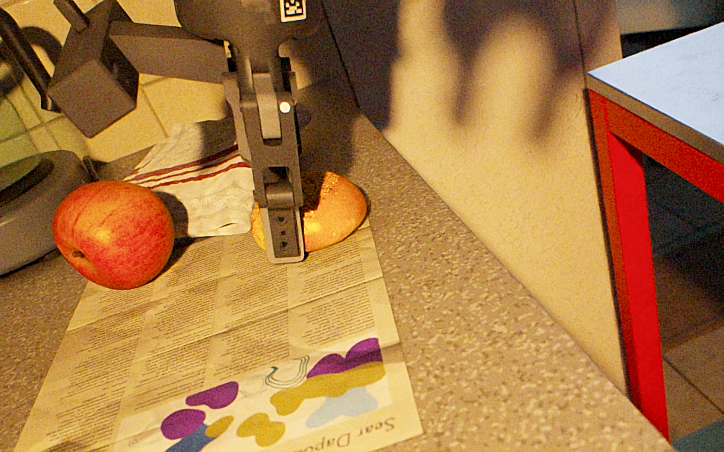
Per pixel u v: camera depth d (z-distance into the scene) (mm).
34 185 570
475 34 801
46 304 502
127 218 436
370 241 441
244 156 389
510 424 285
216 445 323
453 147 867
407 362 335
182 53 368
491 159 893
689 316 1808
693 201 2247
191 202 514
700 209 2200
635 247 857
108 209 432
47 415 383
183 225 506
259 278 442
